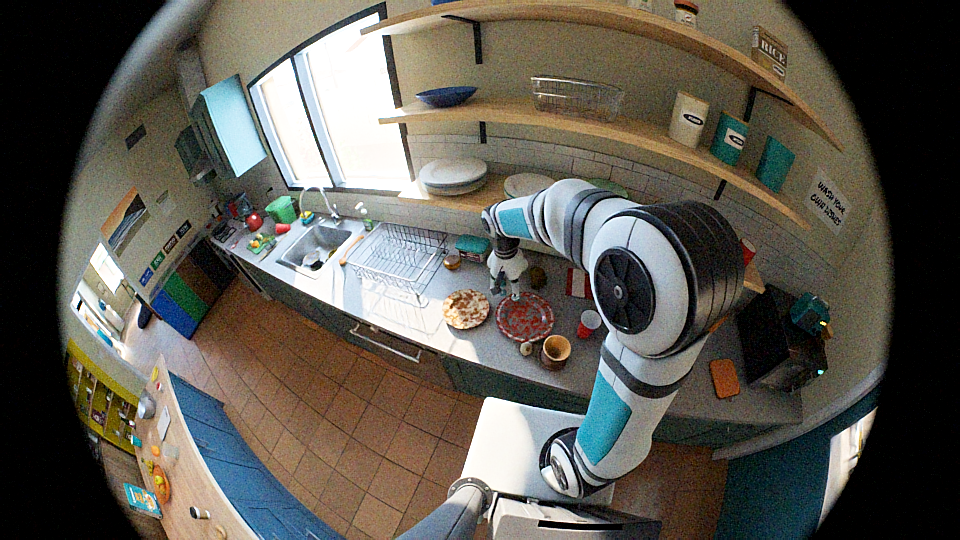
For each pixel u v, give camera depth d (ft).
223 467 2.289
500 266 1.969
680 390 2.322
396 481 4.158
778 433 1.686
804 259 1.516
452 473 4.295
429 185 2.780
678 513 2.793
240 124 3.358
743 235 2.110
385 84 13.727
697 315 0.318
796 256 1.618
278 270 4.222
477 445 1.474
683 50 1.097
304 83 2.862
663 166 2.230
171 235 5.402
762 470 1.826
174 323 5.458
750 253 1.662
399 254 4.181
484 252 3.717
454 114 1.957
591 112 1.874
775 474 1.366
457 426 4.973
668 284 0.345
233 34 1.653
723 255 0.325
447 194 2.780
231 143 3.361
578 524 1.468
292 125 18.723
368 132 17.477
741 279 0.341
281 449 4.341
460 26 1.829
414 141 3.243
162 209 4.597
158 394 2.086
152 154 3.080
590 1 0.832
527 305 3.337
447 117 2.000
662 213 0.373
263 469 3.478
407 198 2.977
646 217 0.387
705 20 0.691
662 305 0.363
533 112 1.818
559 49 1.759
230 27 1.454
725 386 2.143
